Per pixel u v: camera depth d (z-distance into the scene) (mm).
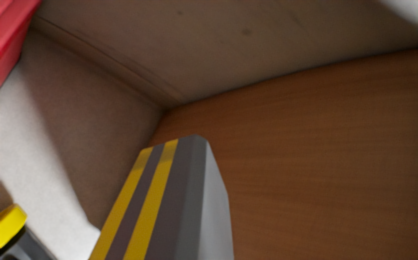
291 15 388
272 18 419
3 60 567
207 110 761
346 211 314
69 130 908
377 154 298
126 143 982
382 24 278
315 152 400
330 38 382
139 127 996
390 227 247
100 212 963
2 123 827
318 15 353
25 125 855
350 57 390
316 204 362
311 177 389
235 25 486
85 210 944
